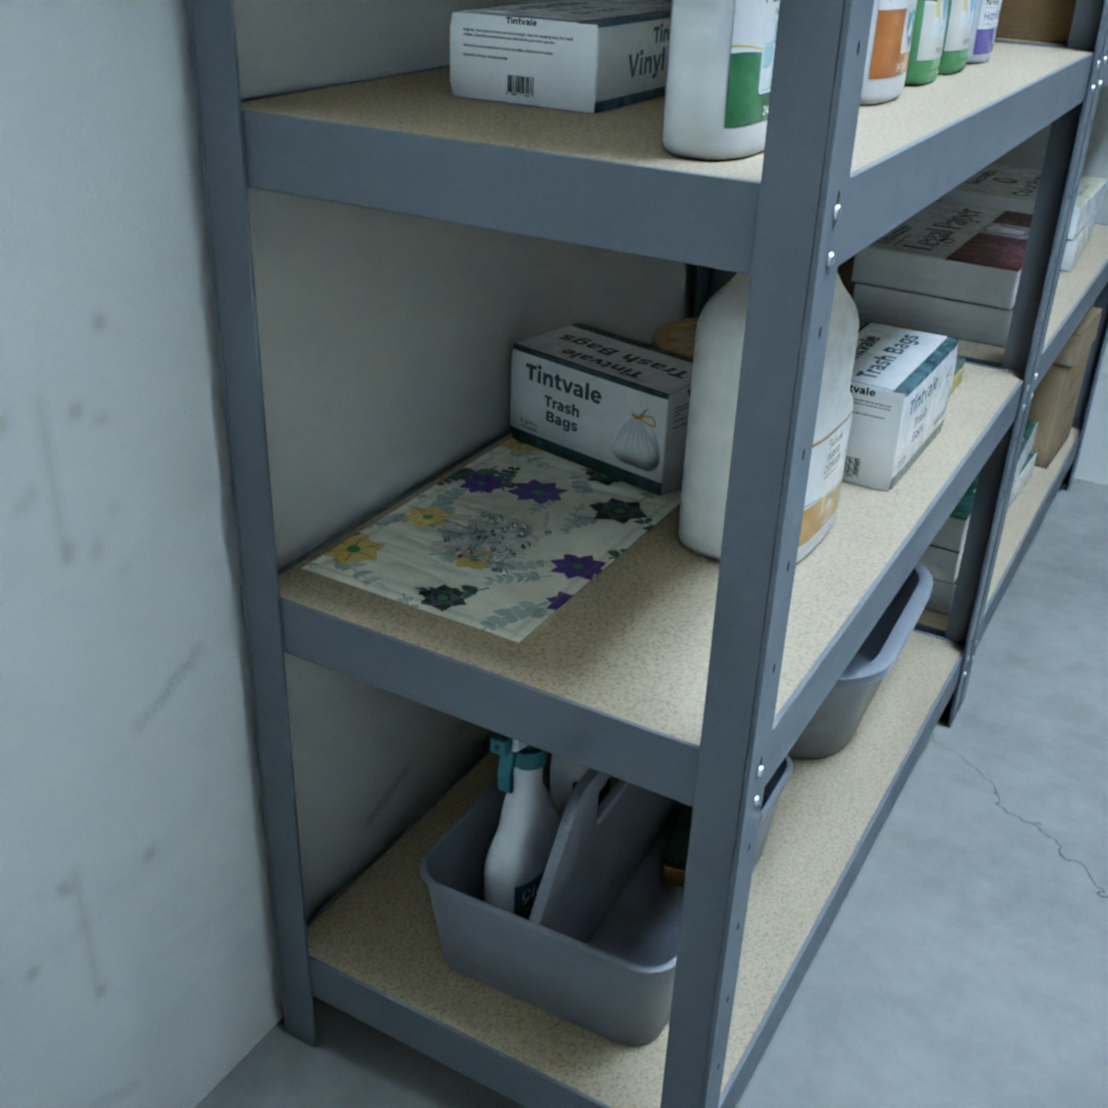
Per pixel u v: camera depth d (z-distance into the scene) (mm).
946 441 1360
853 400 1218
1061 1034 1301
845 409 1084
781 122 657
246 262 886
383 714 1309
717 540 1085
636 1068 1105
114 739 966
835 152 654
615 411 1211
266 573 1007
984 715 1809
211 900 1130
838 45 628
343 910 1263
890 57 942
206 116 852
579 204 740
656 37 918
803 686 930
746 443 743
